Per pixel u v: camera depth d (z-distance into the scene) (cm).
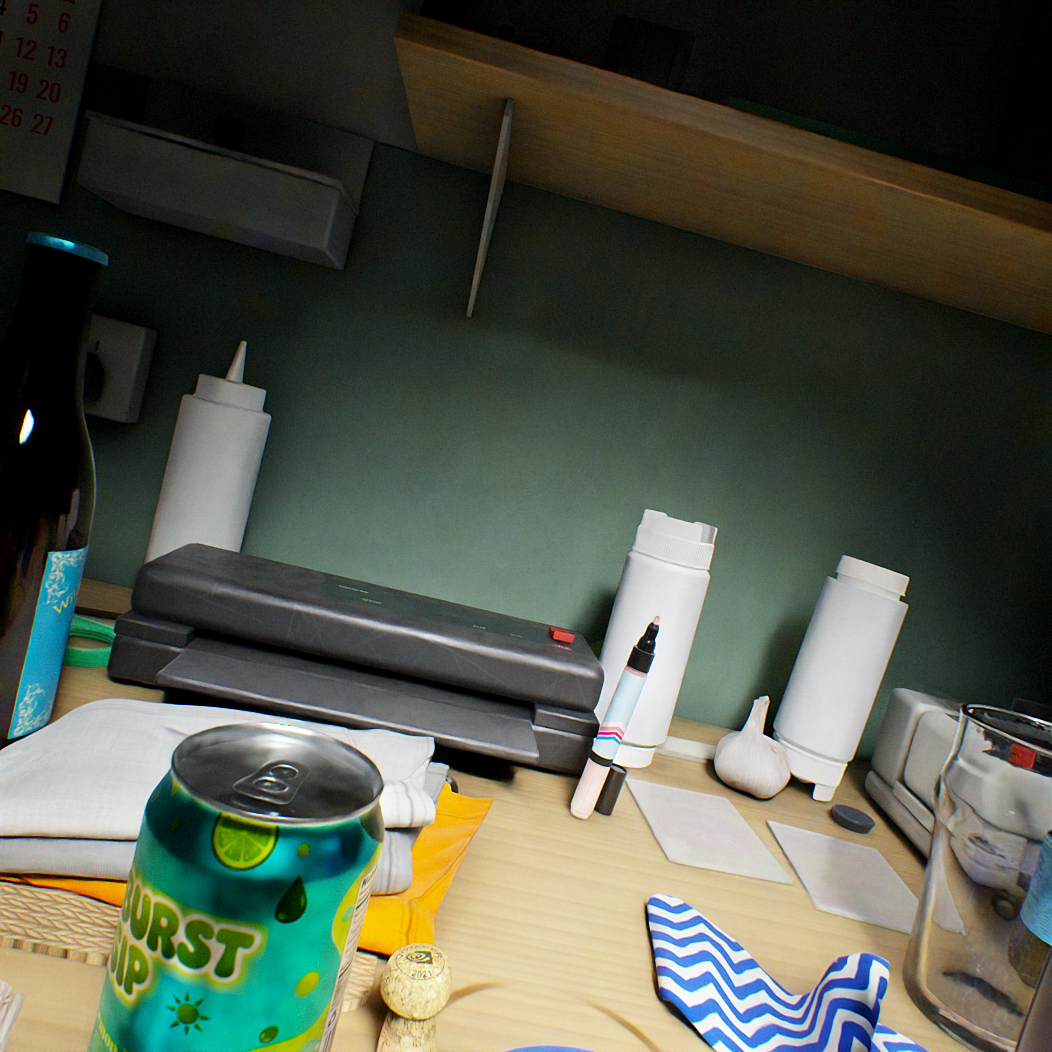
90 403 71.8
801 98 76.5
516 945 37.4
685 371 77.9
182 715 43.0
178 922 20.6
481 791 52.3
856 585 66.4
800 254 75.2
